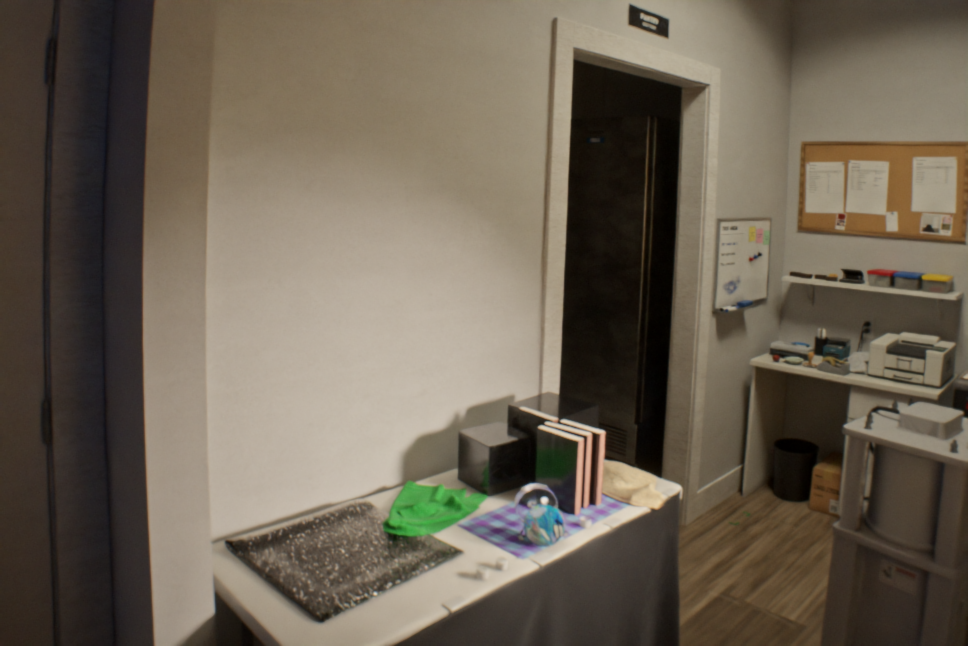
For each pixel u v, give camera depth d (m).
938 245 3.384
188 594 1.259
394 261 1.977
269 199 1.687
